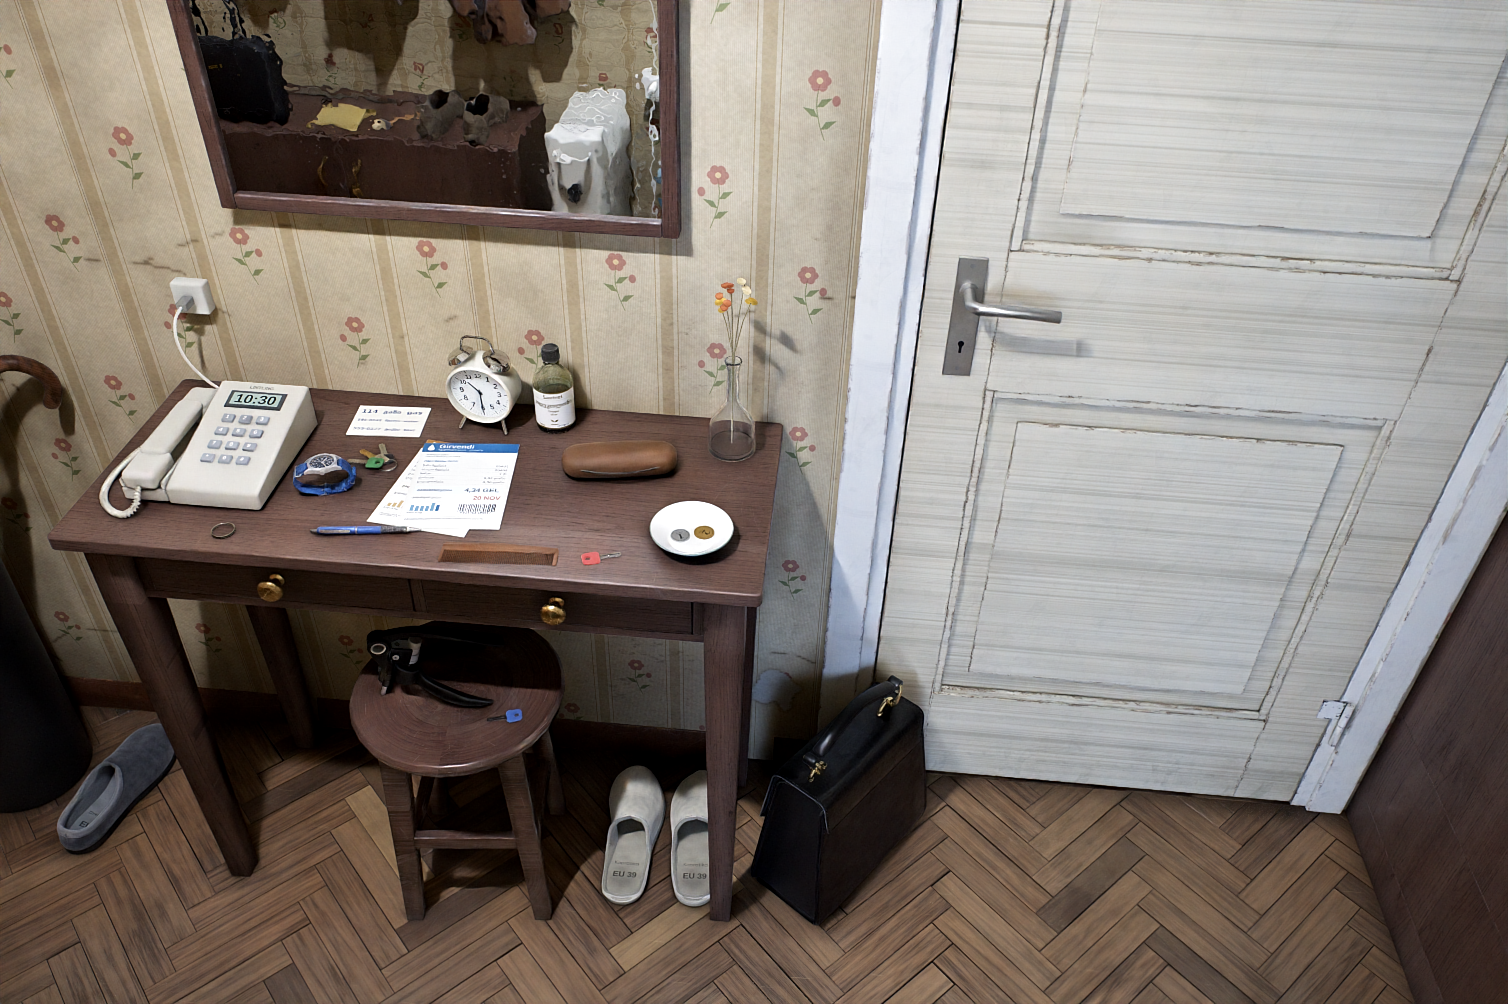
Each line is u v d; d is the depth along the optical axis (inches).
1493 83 54.93
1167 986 75.51
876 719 77.12
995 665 80.93
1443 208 59.13
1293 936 78.60
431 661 71.91
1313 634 76.55
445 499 62.84
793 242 62.53
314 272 66.06
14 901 77.50
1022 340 65.07
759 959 76.04
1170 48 55.16
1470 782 70.88
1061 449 69.53
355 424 67.96
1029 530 73.45
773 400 68.79
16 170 63.69
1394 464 68.03
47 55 59.60
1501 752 67.98
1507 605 68.51
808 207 61.25
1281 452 68.39
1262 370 64.99
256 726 89.58
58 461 76.23
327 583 61.97
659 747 87.98
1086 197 59.93
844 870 76.84
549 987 74.08
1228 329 63.63
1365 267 60.93
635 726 87.38
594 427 68.60
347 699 88.39
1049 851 83.19
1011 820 85.14
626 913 78.29
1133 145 58.10
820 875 74.70
